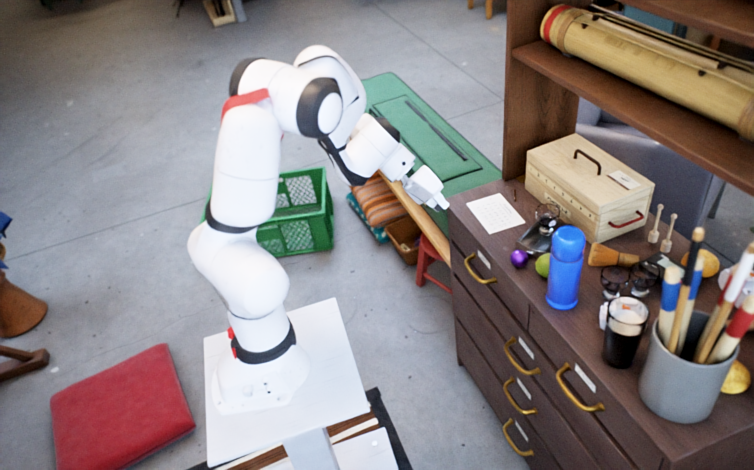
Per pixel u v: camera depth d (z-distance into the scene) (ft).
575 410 4.151
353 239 9.040
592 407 3.733
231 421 3.837
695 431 3.244
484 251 4.670
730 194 8.637
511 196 5.128
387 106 8.243
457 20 15.769
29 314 8.416
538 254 4.431
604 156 4.694
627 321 3.448
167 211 10.398
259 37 16.920
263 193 3.085
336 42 15.793
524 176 5.315
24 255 9.934
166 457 6.506
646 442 3.375
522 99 4.807
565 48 4.138
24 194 11.562
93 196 11.150
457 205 5.136
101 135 13.199
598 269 4.291
